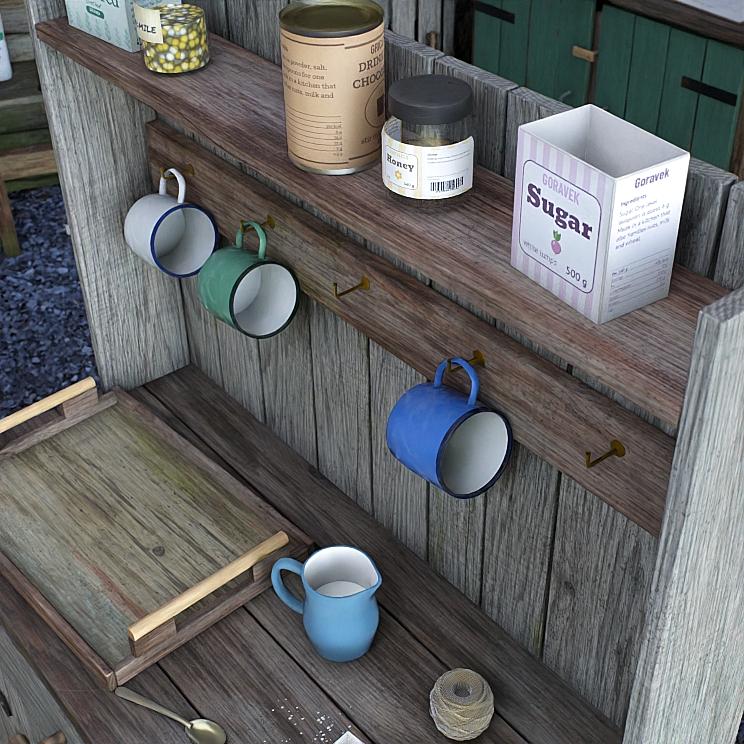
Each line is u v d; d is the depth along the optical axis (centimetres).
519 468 106.6
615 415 90.6
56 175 389.1
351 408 128.0
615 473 92.6
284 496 137.4
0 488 138.4
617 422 90.0
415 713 112.1
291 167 94.1
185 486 138.0
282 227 120.1
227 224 129.9
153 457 142.4
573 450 95.7
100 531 132.2
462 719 106.5
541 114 86.2
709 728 92.8
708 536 74.6
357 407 126.8
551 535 106.9
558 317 75.7
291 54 88.2
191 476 139.4
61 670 117.2
